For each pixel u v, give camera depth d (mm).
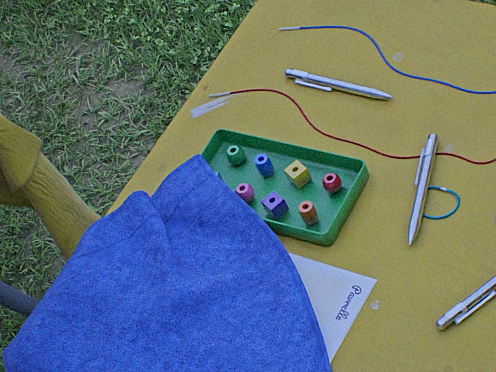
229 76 1661
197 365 1415
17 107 2505
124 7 2583
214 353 1418
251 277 1462
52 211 1751
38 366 1478
